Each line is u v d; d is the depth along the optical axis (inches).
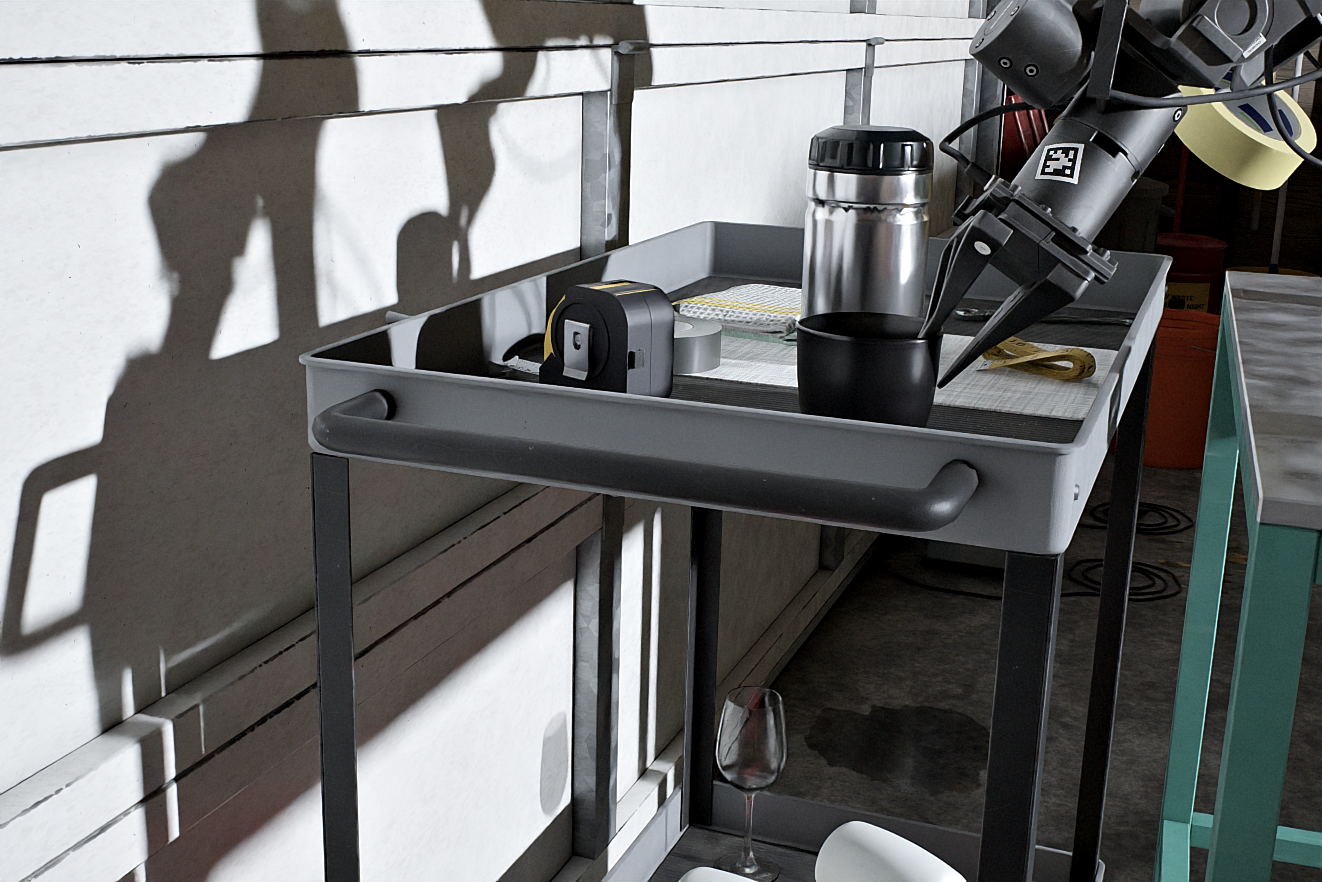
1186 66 33.71
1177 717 70.04
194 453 44.47
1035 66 34.07
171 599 44.25
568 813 74.81
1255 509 35.06
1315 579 34.27
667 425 35.73
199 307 43.91
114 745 41.34
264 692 47.03
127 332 41.18
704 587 70.50
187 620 45.06
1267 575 34.50
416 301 55.38
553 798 72.81
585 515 69.22
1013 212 33.42
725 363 49.69
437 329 45.31
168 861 45.51
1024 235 33.46
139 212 41.06
